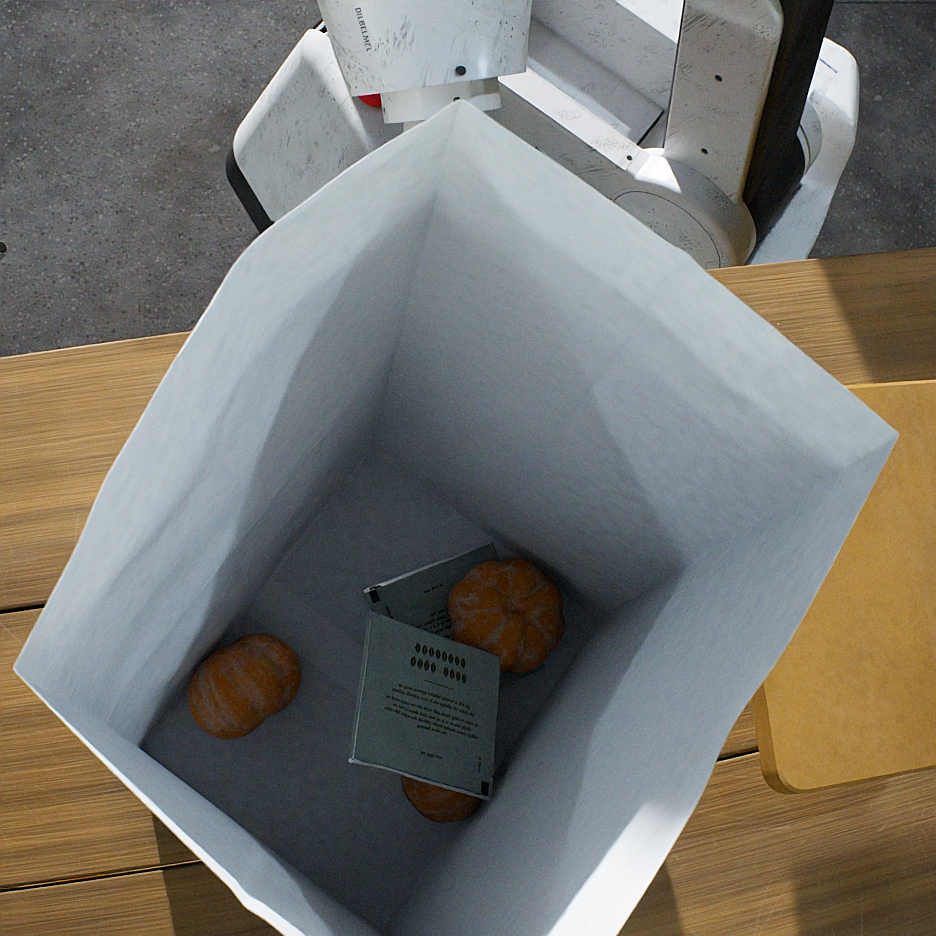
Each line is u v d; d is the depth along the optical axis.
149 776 0.382
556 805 0.426
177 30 1.597
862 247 1.665
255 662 0.555
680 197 1.099
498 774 0.593
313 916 0.382
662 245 0.332
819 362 0.715
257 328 0.350
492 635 0.590
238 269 0.312
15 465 0.622
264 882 0.372
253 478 0.447
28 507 0.616
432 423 0.559
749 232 1.134
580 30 1.252
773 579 0.355
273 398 0.408
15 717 0.584
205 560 0.450
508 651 0.589
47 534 0.614
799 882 0.621
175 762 0.590
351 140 1.182
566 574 0.619
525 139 1.178
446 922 0.459
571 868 0.350
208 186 1.535
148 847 0.576
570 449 0.481
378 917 0.583
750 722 0.643
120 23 1.588
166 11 1.604
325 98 1.190
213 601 0.499
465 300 0.437
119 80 1.561
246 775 0.594
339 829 0.593
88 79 1.555
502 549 0.649
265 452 0.442
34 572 0.607
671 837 0.286
